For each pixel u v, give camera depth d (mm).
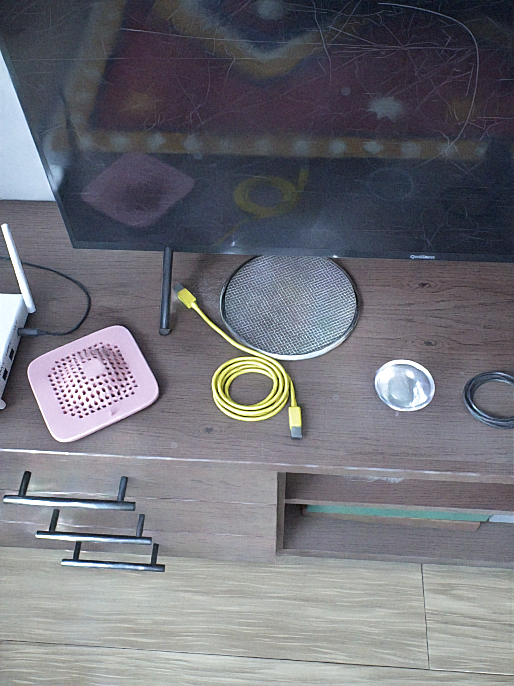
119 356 837
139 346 860
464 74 633
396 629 1123
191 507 932
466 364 831
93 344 850
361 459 763
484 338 852
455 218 788
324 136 703
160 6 598
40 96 686
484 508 952
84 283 922
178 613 1147
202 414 801
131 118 701
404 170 734
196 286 914
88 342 852
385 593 1157
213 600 1158
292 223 813
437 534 1134
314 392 814
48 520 1022
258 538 1026
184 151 732
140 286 917
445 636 1115
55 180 781
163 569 1058
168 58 640
